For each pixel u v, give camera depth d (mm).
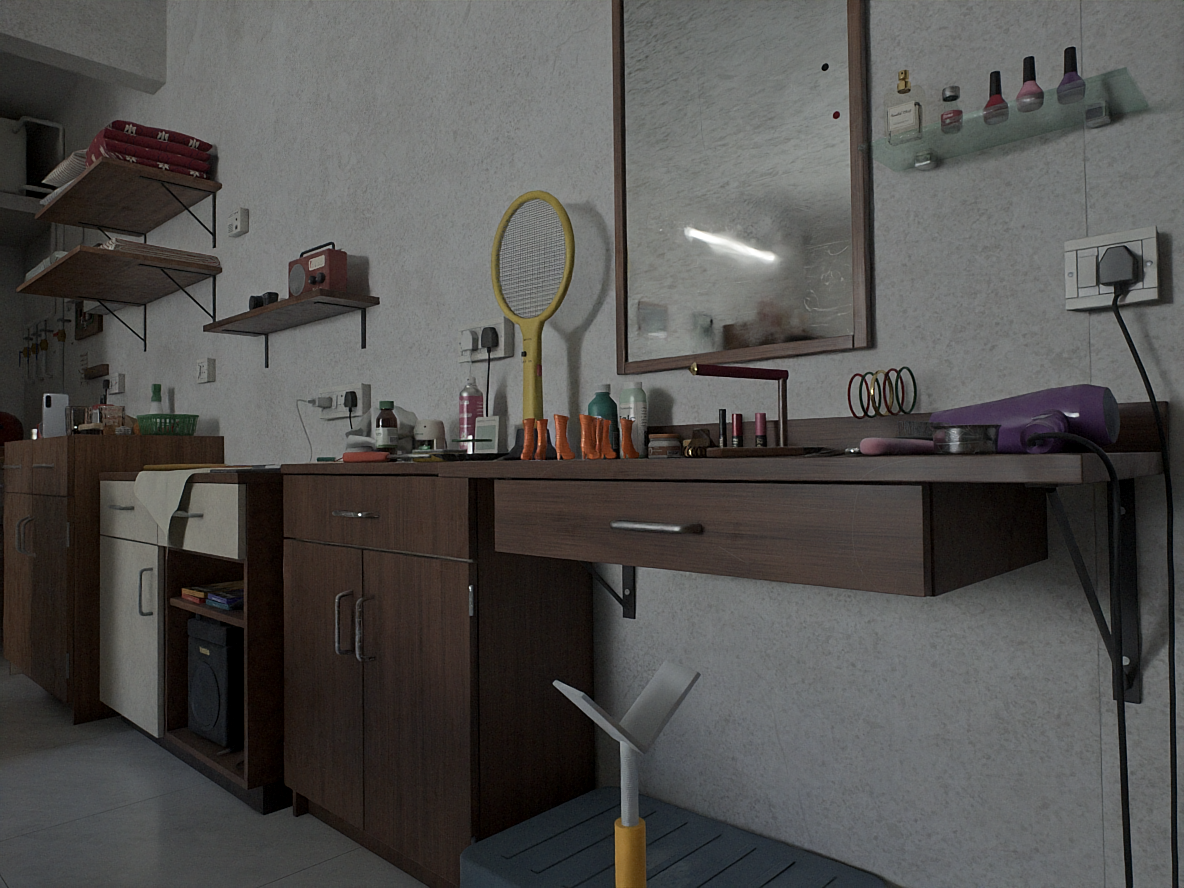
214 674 2058
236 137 2803
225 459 2844
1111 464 687
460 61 1917
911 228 1167
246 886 1535
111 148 2665
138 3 3216
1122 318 987
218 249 2903
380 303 2151
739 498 898
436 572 1431
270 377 2603
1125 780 696
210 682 2074
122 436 2620
